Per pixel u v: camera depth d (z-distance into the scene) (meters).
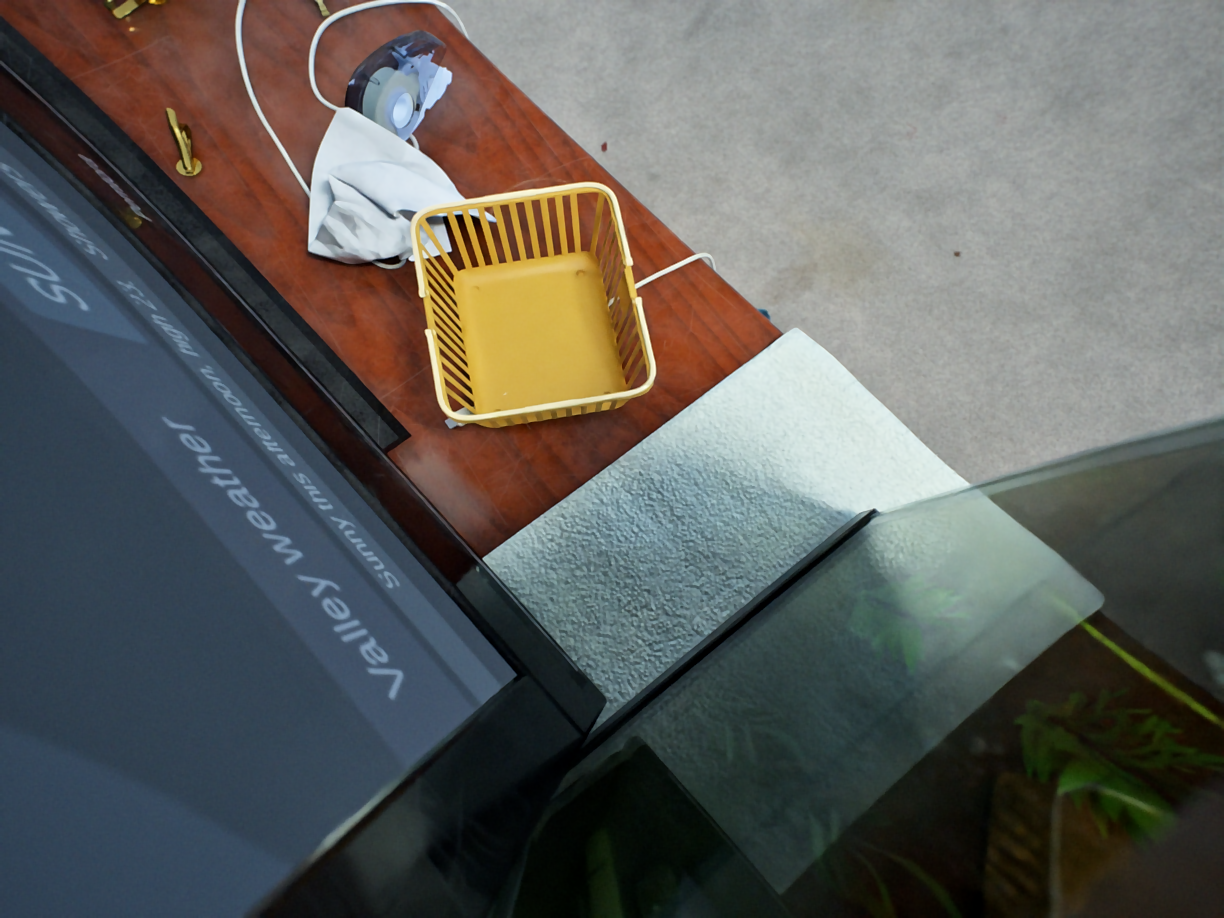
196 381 0.363
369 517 0.394
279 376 0.444
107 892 0.159
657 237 0.553
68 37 0.591
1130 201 1.223
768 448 0.507
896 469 0.503
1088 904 0.096
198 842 0.177
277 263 0.549
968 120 1.266
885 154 1.254
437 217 0.541
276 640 0.252
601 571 0.487
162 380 0.337
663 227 0.555
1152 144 1.245
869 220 1.223
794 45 1.308
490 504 0.502
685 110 1.279
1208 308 1.176
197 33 0.596
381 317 0.538
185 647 0.218
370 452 0.463
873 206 1.230
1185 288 1.185
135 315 0.371
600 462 0.509
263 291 0.531
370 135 0.528
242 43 0.595
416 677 0.303
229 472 0.317
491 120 0.579
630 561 0.489
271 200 0.562
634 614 0.480
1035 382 1.150
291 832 0.197
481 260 0.524
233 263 0.536
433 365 0.438
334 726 0.241
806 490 0.500
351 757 0.236
